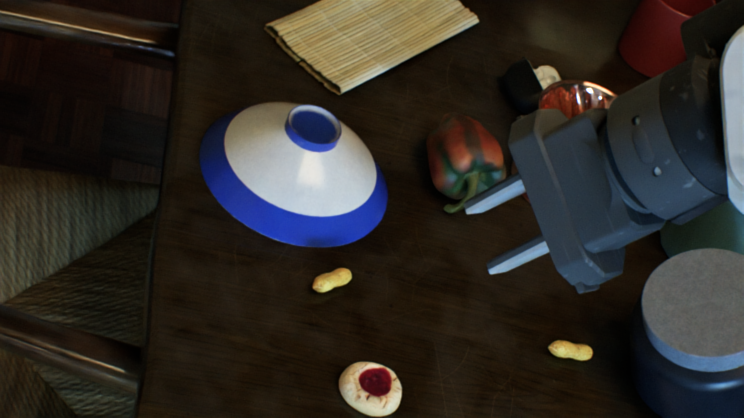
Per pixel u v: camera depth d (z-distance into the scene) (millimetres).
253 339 1684
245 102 1901
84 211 2154
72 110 2923
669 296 1735
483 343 1774
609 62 2152
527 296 1838
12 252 2079
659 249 1952
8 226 2098
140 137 2930
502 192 1249
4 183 2139
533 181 1218
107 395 1982
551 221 1212
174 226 1749
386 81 1997
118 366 1709
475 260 1849
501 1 2166
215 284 1715
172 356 1639
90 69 3001
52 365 1702
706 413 1735
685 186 1149
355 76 1968
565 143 1204
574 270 1209
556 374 1777
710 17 1154
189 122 1854
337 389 1675
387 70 2011
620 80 2135
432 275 1815
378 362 1713
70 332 1715
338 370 1691
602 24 2200
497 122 2010
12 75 2933
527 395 1745
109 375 1705
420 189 1896
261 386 1649
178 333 1660
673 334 1707
